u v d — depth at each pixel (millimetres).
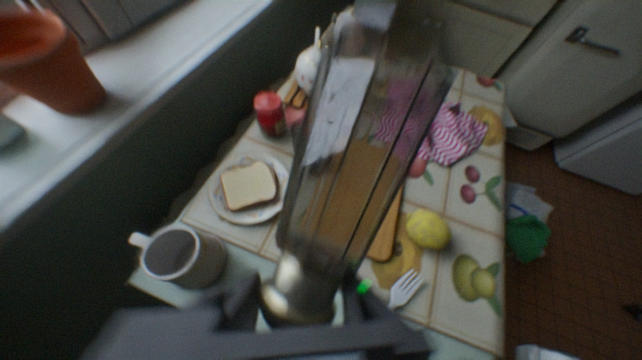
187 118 557
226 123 713
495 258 486
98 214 442
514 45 1255
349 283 111
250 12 600
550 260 1320
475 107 721
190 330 67
